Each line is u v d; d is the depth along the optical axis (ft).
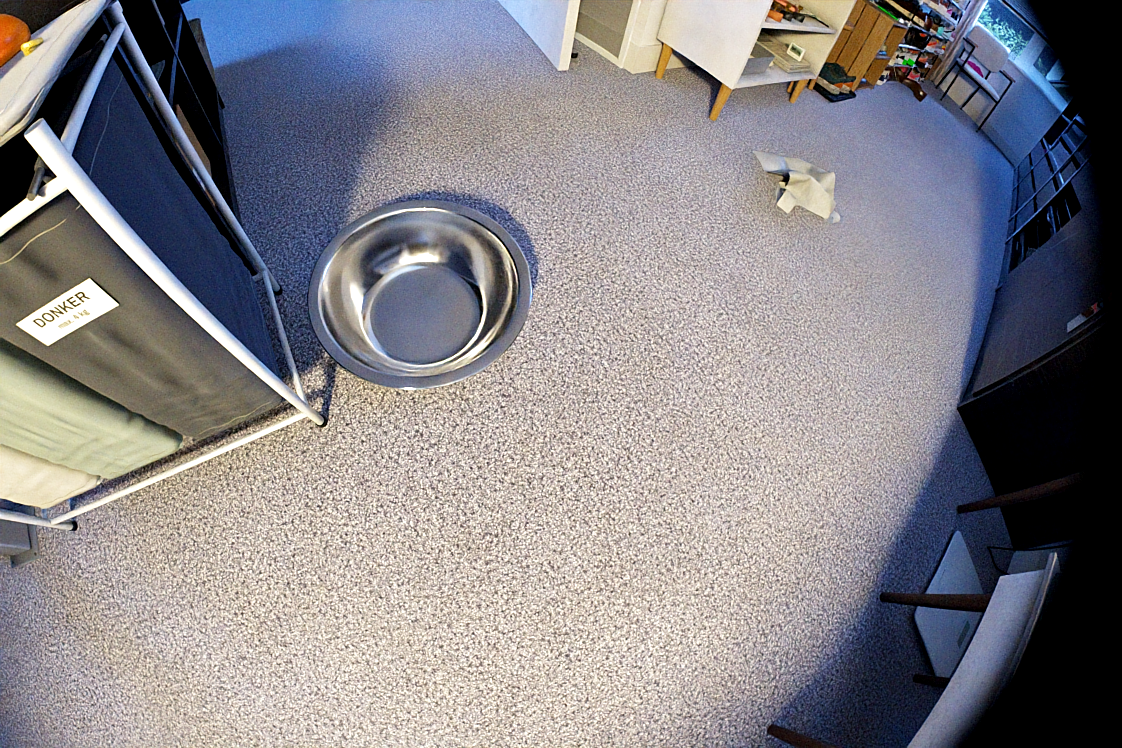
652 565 1.913
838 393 2.289
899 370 2.322
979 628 0.628
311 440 2.319
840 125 4.035
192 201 1.661
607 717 1.518
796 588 1.719
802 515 1.932
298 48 4.734
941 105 5.525
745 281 2.763
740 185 3.278
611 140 3.532
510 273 2.469
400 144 3.531
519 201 3.150
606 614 1.808
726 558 1.880
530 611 1.847
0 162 0.965
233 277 1.957
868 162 3.659
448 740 1.507
